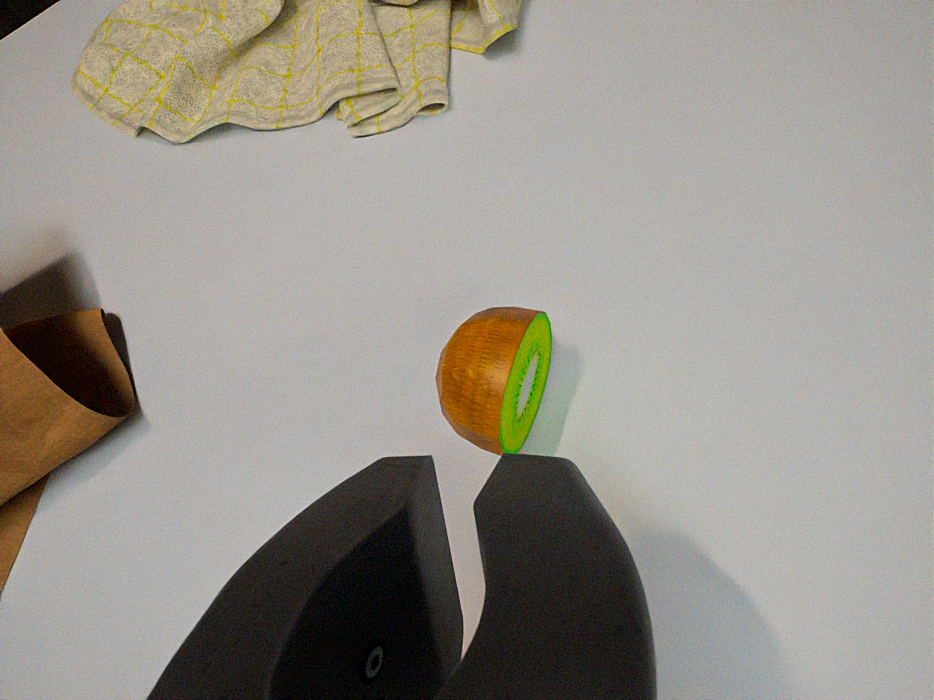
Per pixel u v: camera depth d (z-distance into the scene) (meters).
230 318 0.313
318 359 0.290
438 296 0.292
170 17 0.436
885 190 0.269
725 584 0.211
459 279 0.294
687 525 0.223
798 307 0.252
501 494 0.123
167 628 0.245
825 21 0.322
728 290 0.262
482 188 0.318
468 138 0.337
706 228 0.279
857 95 0.296
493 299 0.285
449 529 0.240
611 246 0.285
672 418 0.242
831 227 0.266
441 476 0.250
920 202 0.263
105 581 0.260
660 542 0.222
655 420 0.243
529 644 0.086
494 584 0.097
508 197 0.312
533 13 0.375
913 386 0.229
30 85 0.456
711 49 0.330
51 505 0.283
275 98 0.382
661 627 0.209
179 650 0.093
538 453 0.246
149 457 0.284
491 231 0.304
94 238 0.363
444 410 0.225
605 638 0.085
